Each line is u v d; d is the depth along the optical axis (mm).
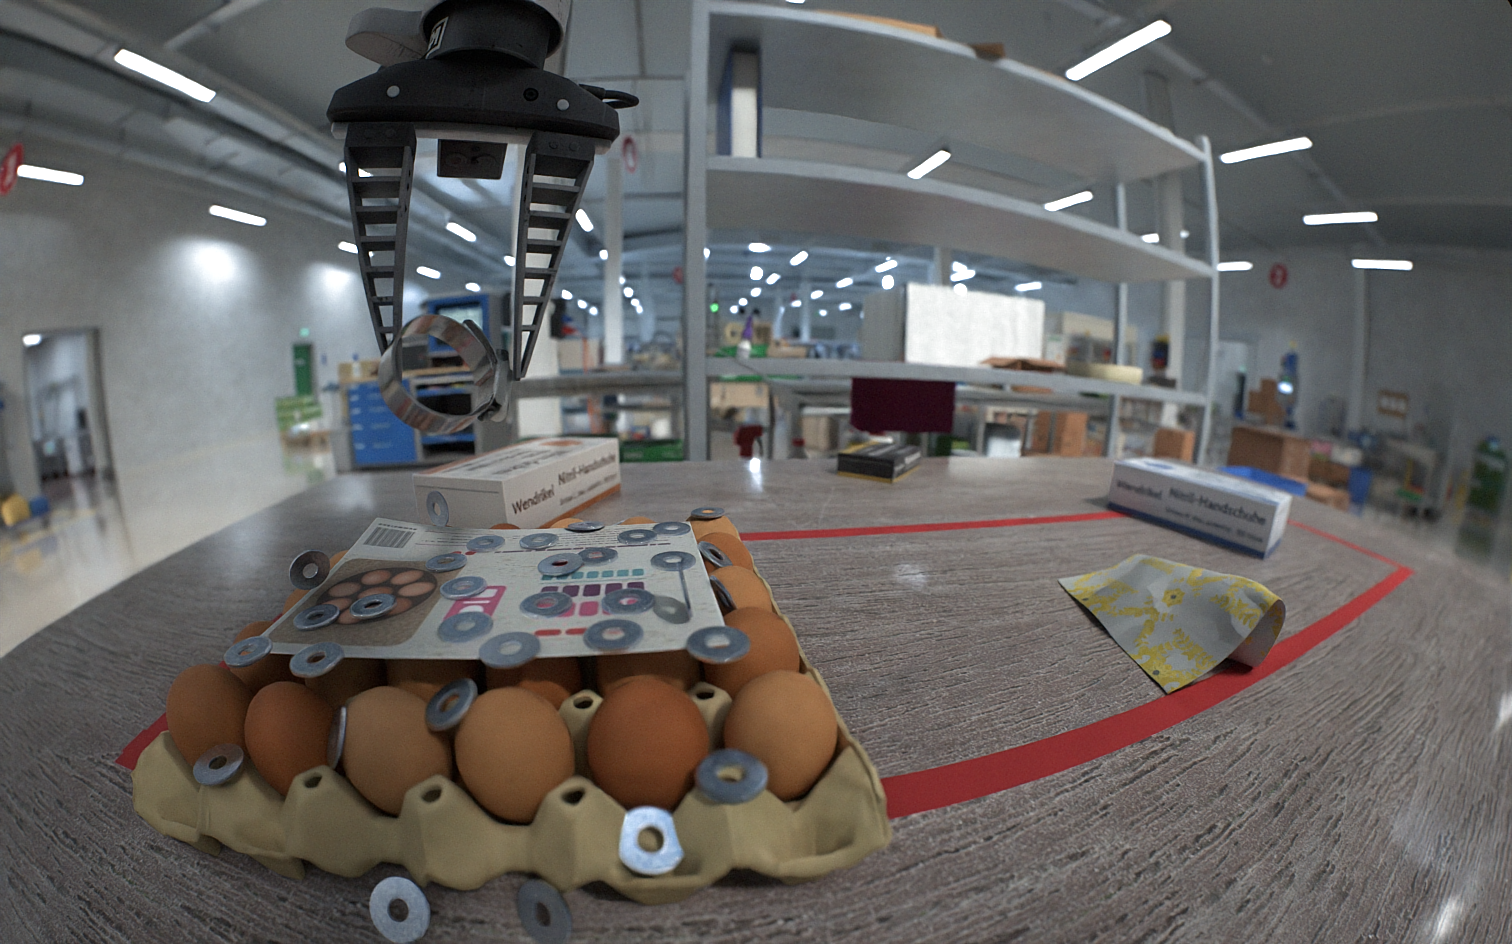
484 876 125
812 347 19751
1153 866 121
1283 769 137
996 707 233
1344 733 137
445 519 281
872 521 540
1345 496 1716
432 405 4541
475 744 137
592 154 203
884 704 244
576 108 189
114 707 145
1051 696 235
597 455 598
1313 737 146
